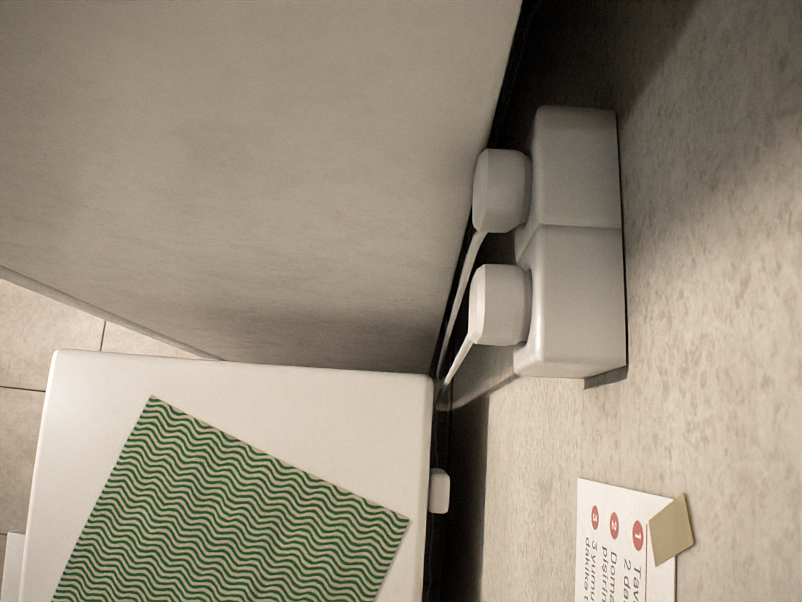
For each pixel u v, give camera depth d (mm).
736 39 168
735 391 163
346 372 722
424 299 651
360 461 692
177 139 311
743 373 159
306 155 323
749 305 158
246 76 250
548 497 385
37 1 202
